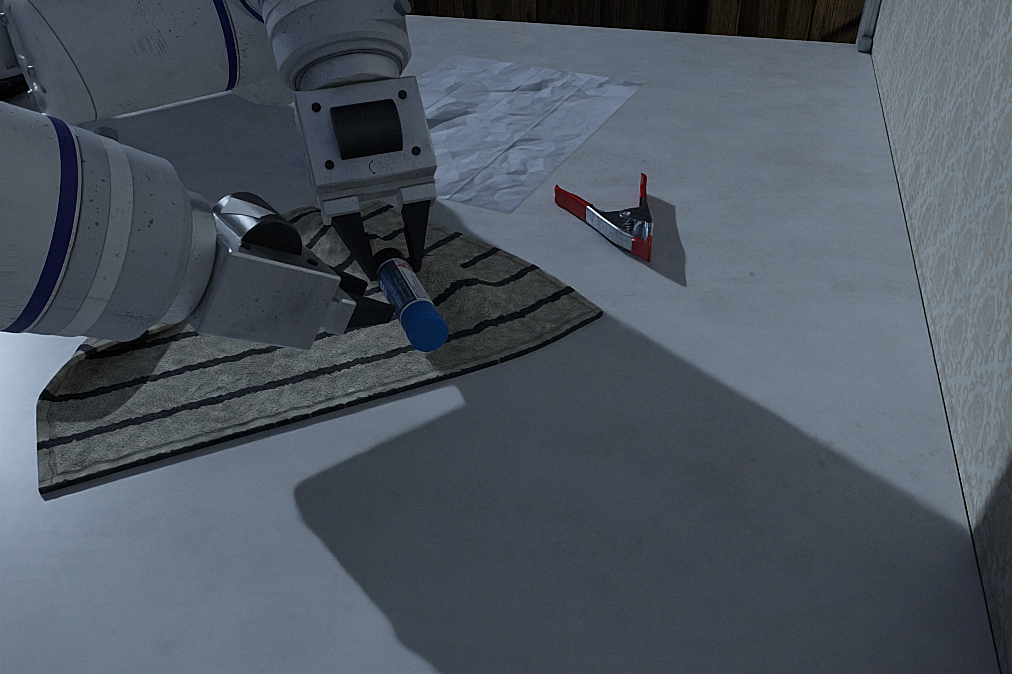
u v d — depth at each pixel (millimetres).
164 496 564
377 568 513
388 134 568
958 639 469
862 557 515
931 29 869
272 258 438
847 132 1031
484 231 846
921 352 678
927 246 750
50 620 487
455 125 1065
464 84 1182
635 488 563
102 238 371
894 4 1120
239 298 431
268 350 685
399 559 519
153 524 544
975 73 679
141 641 475
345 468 582
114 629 482
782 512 545
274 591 501
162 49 635
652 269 784
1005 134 581
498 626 480
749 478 569
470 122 1072
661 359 675
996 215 574
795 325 710
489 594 497
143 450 593
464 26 1403
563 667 458
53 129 370
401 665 461
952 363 623
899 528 533
